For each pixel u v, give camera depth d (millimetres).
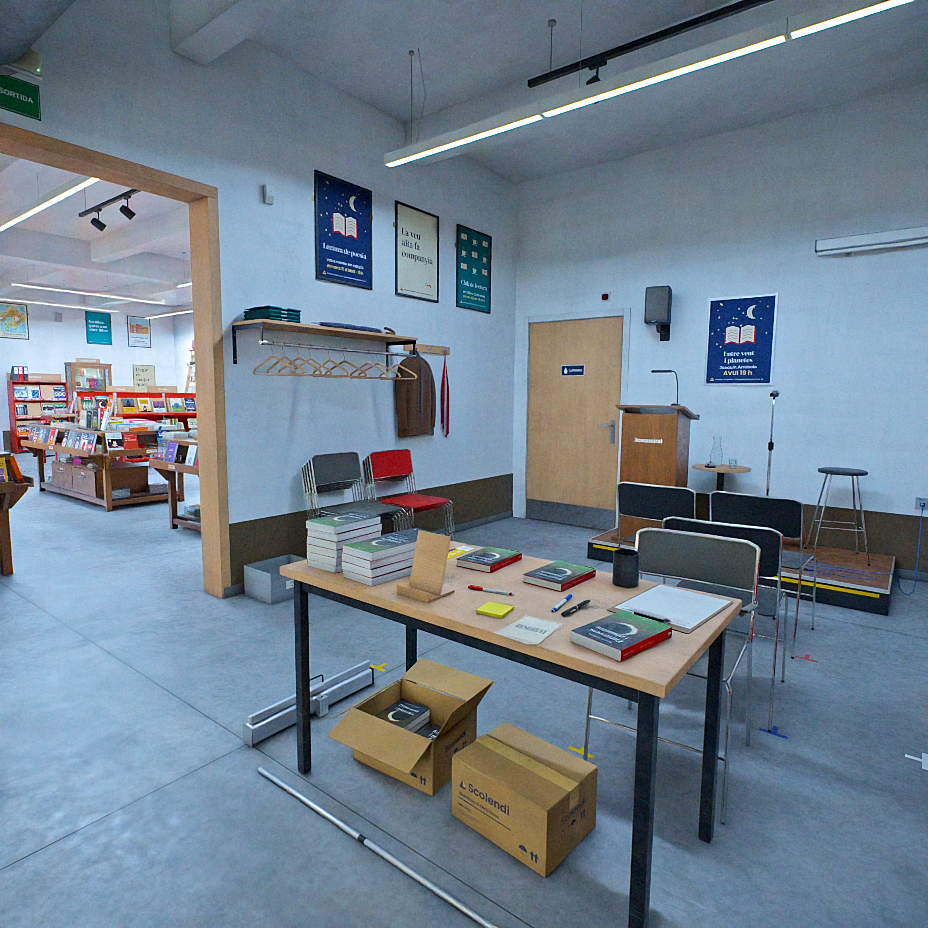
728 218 4896
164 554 4805
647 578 4298
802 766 2119
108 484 6471
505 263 6018
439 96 4324
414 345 4593
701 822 1753
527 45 3684
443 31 3551
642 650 1342
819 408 4605
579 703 2539
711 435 5116
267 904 1525
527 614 1563
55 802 1895
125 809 1866
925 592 4049
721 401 5044
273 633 3246
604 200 5537
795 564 3095
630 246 5420
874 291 4333
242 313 3755
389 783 2004
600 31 3535
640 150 5235
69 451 6592
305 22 3478
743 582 2176
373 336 4315
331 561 1907
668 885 1597
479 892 1568
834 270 4473
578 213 5707
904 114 4148
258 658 2938
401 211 4782
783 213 4650
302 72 3971
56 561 4577
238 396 3776
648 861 1287
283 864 1655
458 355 5524
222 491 3723
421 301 5067
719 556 2239
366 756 2097
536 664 1421
